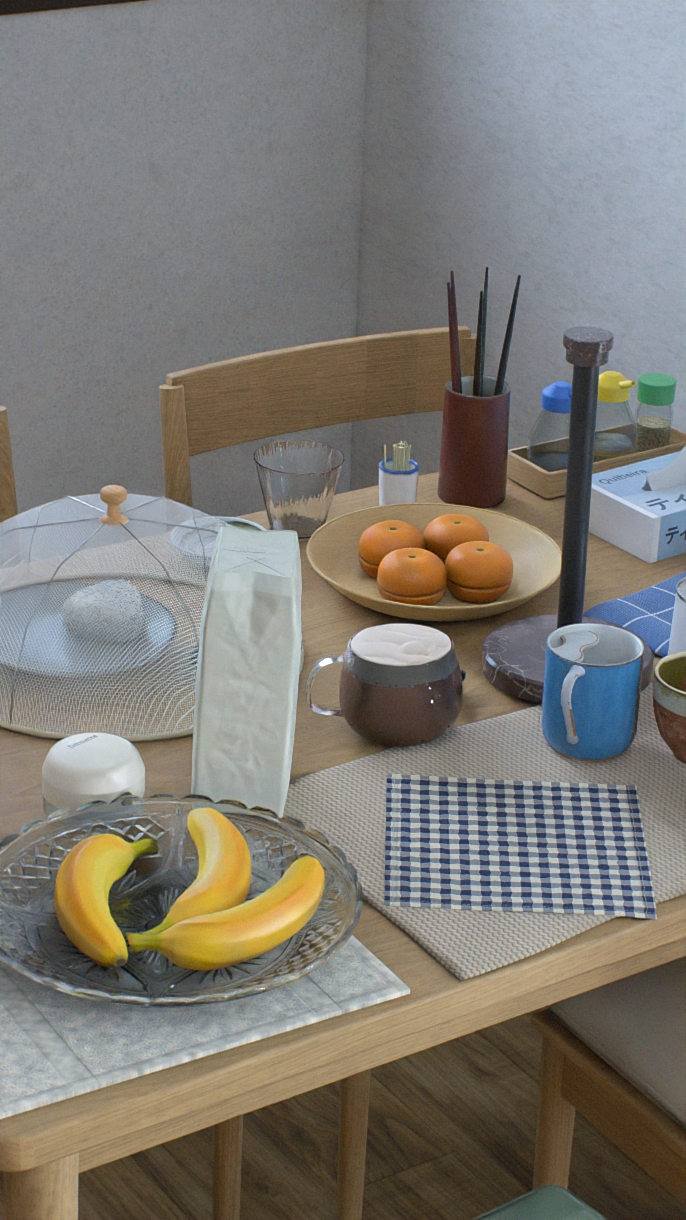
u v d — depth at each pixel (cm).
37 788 209.3
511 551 251.7
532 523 261.4
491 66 340.3
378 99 363.7
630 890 197.4
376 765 214.0
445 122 351.5
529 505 265.5
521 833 204.9
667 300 320.3
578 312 335.7
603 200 326.7
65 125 341.9
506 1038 302.6
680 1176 220.2
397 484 260.2
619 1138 227.2
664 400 273.0
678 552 255.3
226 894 187.4
